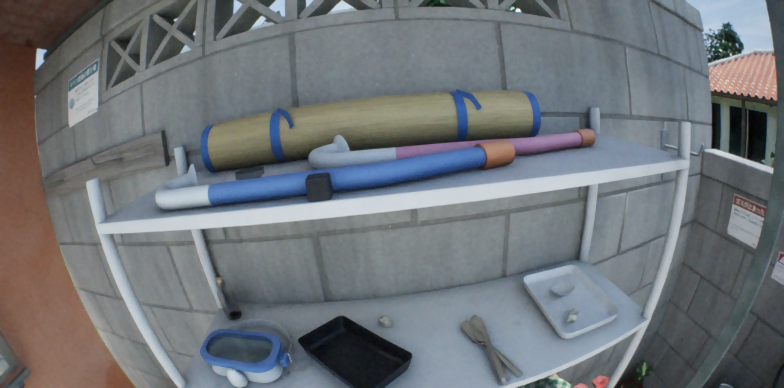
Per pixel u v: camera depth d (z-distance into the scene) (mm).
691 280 743
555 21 546
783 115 110
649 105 615
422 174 303
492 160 327
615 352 881
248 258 611
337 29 516
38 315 311
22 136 327
